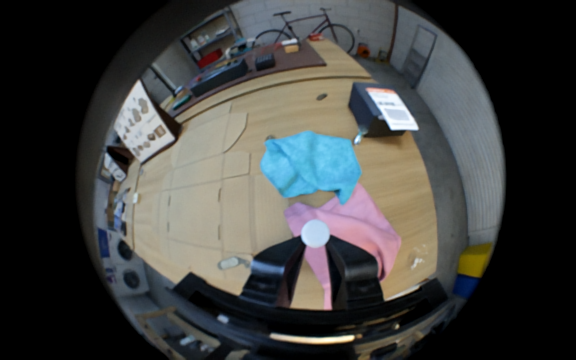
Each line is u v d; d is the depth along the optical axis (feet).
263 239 0.737
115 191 1.647
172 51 2.725
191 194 0.937
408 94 3.950
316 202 0.764
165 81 4.945
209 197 0.892
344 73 1.118
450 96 1.770
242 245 0.743
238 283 0.669
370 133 0.773
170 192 1.007
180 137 1.267
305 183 0.782
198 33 2.975
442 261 1.716
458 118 1.796
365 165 0.776
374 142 0.812
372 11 1.898
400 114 0.577
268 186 0.836
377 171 0.749
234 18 2.904
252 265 0.204
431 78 2.419
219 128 1.110
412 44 2.094
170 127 1.163
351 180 0.700
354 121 0.892
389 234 0.552
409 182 0.677
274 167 0.830
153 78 4.049
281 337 0.868
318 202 0.761
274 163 0.836
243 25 3.532
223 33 3.283
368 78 1.088
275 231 0.741
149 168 1.300
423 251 0.501
